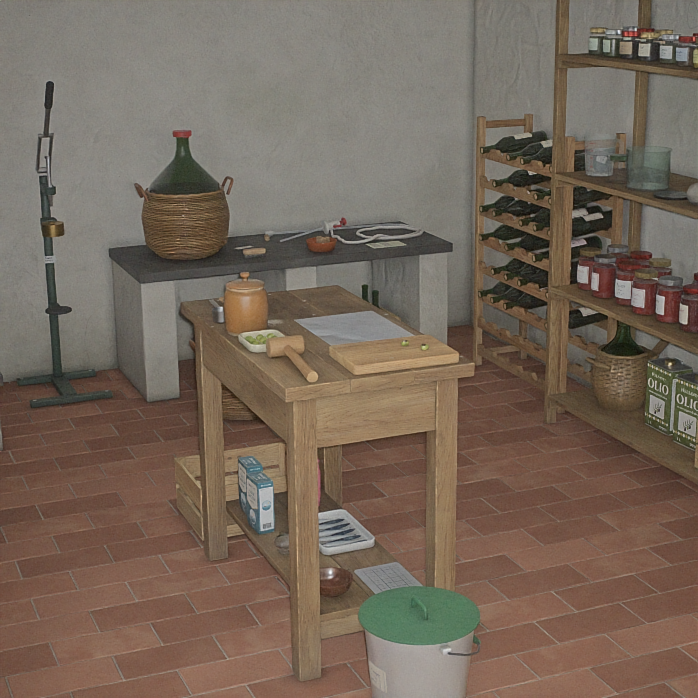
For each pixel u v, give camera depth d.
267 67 5.984
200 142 5.954
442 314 6.035
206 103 5.919
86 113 5.732
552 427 5.271
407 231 6.189
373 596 3.335
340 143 6.211
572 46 5.544
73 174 5.777
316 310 3.875
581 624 3.735
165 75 5.817
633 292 4.736
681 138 4.943
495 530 4.346
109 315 5.999
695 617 3.768
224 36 5.874
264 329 3.640
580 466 4.874
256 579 4.032
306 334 3.636
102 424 5.358
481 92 6.316
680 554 4.157
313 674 3.464
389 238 6.011
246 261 5.629
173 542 4.283
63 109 5.691
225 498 4.111
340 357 3.363
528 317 5.573
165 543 4.276
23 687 3.442
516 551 4.199
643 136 5.136
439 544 3.509
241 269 5.591
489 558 4.148
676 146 4.976
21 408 5.556
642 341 5.331
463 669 3.211
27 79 5.602
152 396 5.607
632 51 4.638
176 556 4.185
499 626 3.729
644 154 5.170
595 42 4.832
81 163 5.779
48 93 5.270
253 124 6.027
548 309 5.193
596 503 4.548
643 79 5.071
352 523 3.976
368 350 3.397
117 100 5.768
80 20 5.622
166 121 5.872
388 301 6.294
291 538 3.378
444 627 3.177
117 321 5.962
